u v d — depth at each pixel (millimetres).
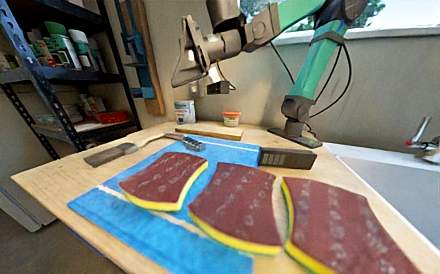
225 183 182
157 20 566
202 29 516
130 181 185
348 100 442
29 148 804
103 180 227
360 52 379
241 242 115
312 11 267
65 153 972
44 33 529
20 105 730
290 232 132
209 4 243
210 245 128
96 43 701
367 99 421
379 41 354
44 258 763
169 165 225
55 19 616
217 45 258
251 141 408
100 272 711
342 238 116
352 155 361
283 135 437
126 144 343
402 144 435
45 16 586
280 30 265
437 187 301
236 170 212
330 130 505
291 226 137
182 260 116
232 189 171
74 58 574
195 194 192
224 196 159
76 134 608
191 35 215
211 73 290
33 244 833
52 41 549
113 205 172
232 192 166
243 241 114
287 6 254
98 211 164
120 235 136
